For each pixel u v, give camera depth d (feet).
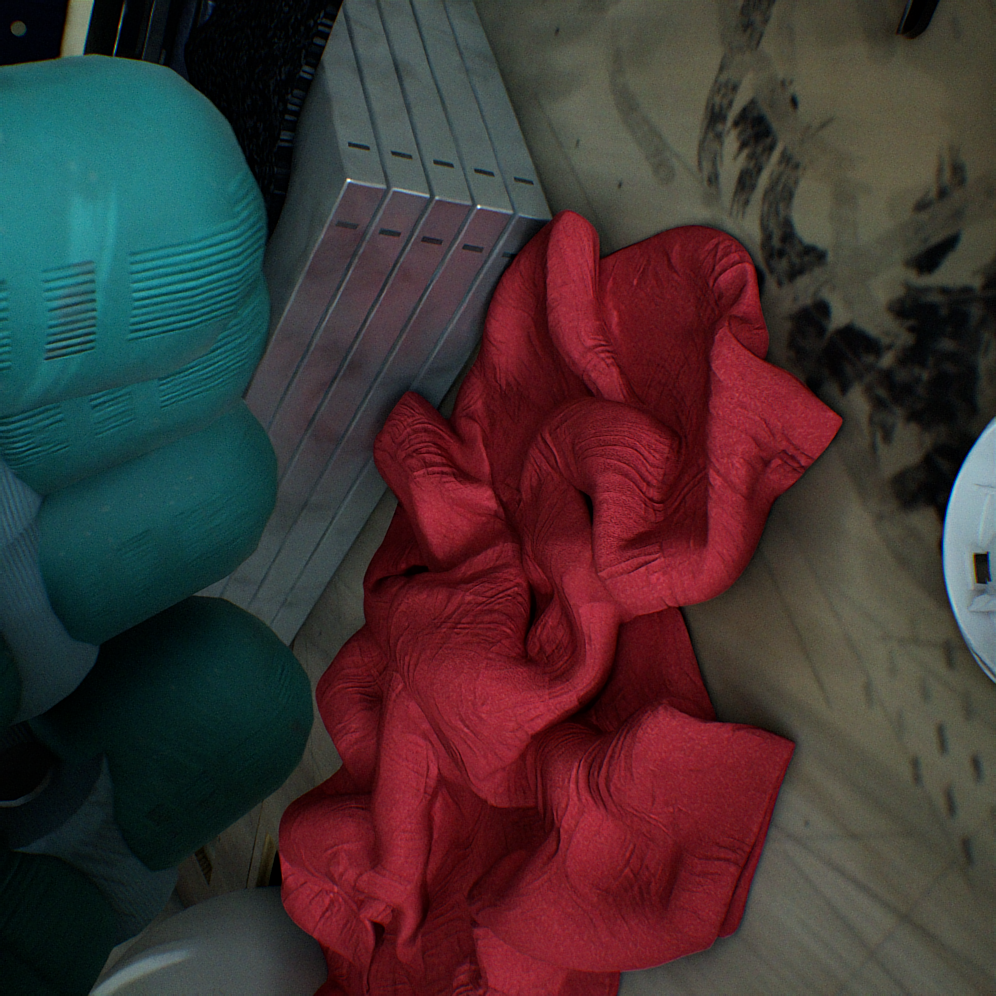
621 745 1.971
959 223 1.651
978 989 1.492
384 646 3.065
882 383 1.763
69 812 0.313
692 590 1.871
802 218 1.940
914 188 1.730
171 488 0.311
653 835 2.015
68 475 0.268
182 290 0.195
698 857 1.933
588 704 2.291
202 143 0.195
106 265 0.187
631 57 2.405
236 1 3.020
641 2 2.387
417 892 2.646
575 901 2.026
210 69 3.098
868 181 1.814
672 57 2.283
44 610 0.305
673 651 2.098
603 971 2.173
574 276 2.336
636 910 1.973
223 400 0.279
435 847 2.741
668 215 2.260
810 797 1.811
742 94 2.093
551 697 2.179
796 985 1.785
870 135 1.815
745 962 1.890
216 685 0.335
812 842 1.796
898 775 1.665
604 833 2.072
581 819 2.079
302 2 2.641
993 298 1.591
